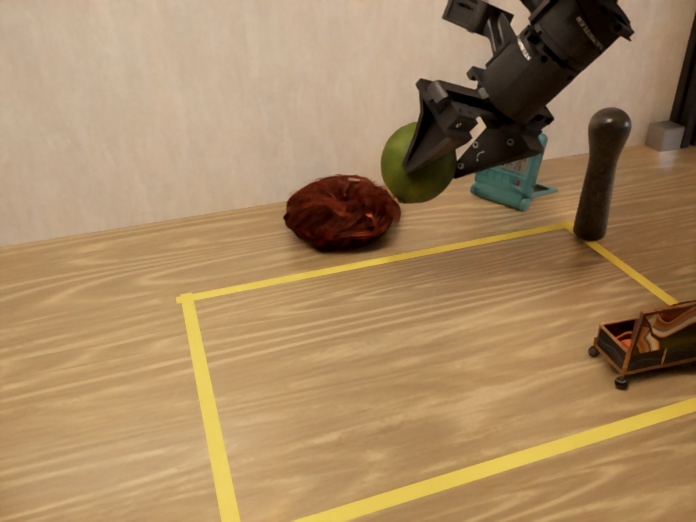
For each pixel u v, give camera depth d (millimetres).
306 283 721
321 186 832
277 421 542
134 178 818
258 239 809
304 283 721
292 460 506
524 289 703
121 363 610
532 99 518
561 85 512
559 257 758
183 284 725
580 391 565
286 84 821
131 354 621
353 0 796
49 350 629
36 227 809
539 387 571
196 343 633
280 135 851
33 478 496
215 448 518
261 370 598
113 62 744
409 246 787
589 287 703
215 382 585
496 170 870
